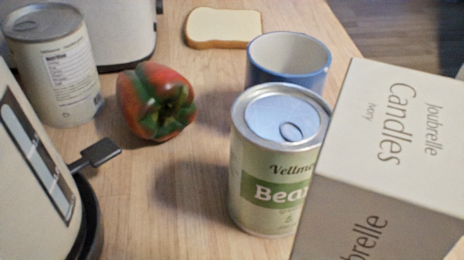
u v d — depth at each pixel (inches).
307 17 24.91
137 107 14.62
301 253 5.79
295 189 11.57
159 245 13.03
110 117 17.56
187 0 26.20
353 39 93.46
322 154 4.80
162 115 15.34
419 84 5.91
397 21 100.60
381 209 4.57
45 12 15.76
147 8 18.97
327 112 11.73
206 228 13.55
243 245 13.11
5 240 9.14
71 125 16.92
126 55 19.32
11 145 8.78
